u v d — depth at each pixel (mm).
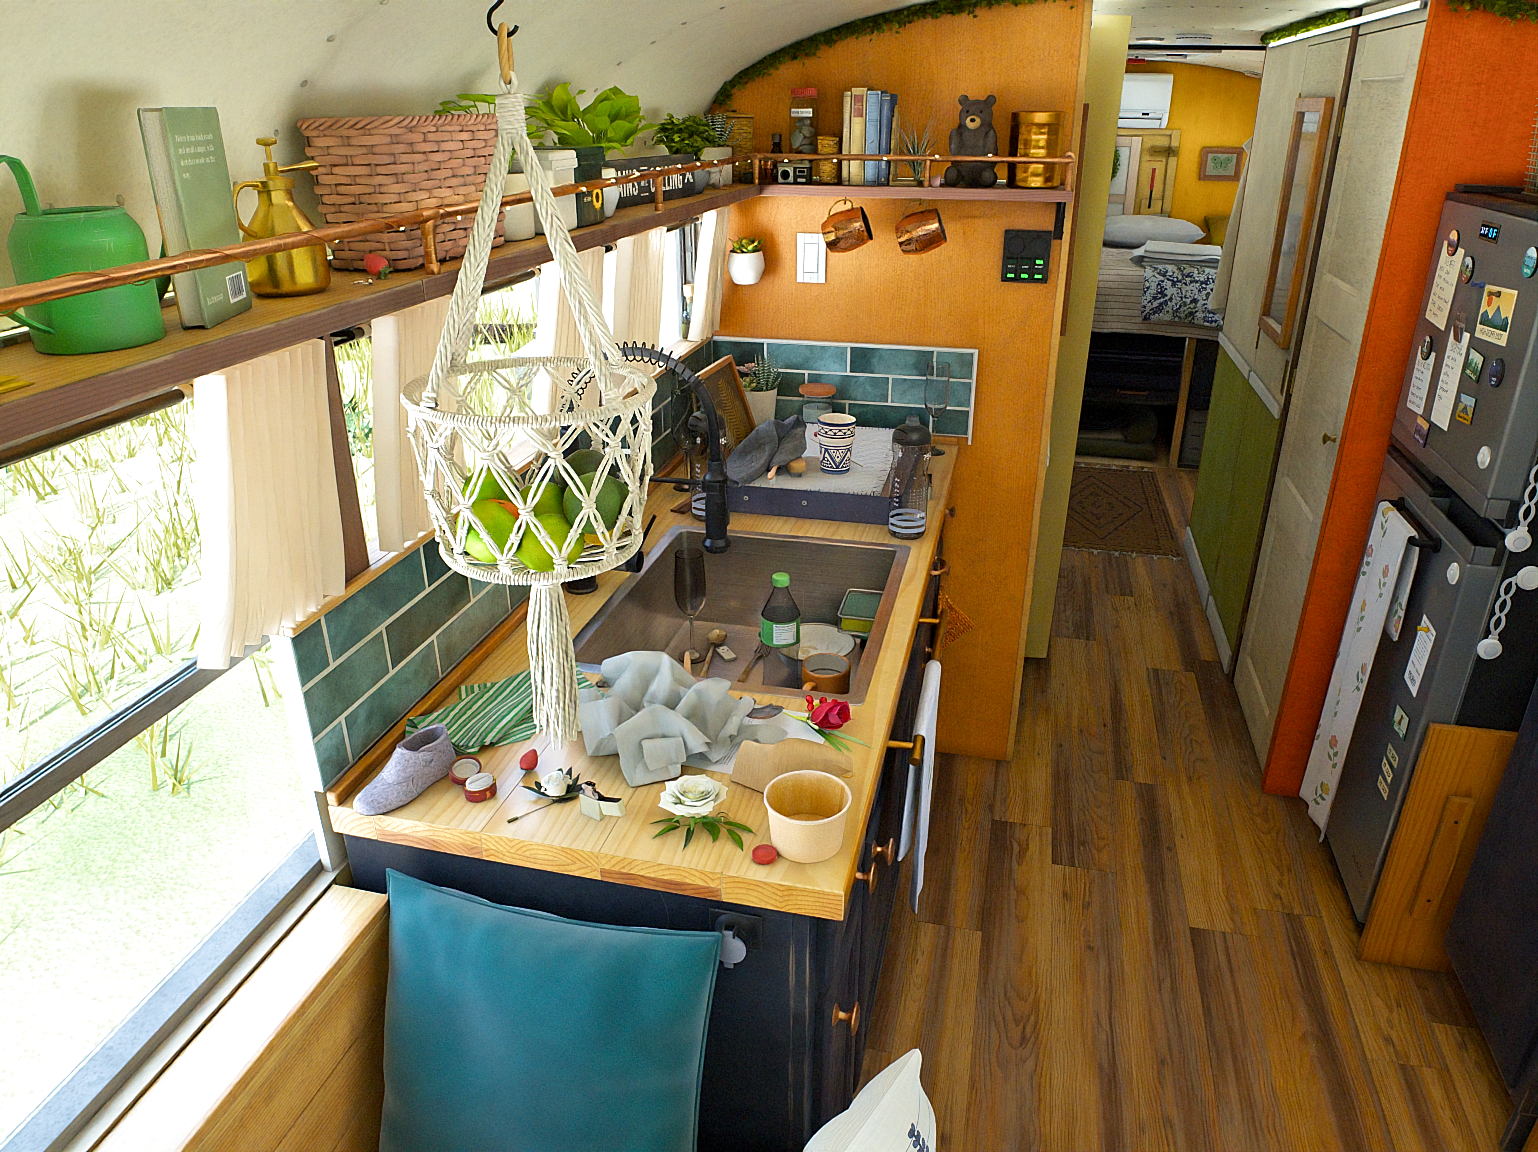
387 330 1195
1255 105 5697
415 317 1238
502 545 1056
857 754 1348
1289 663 2642
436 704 1449
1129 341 5024
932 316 2474
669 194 1907
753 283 2481
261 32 907
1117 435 5415
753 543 2031
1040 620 3343
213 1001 1105
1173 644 3533
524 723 1413
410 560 1380
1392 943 2170
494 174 976
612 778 1301
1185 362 5039
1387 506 2158
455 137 1136
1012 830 2632
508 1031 1130
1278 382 3027
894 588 1804
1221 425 3819
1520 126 2031
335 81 1084
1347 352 2453
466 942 1169
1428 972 2170
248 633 1068
